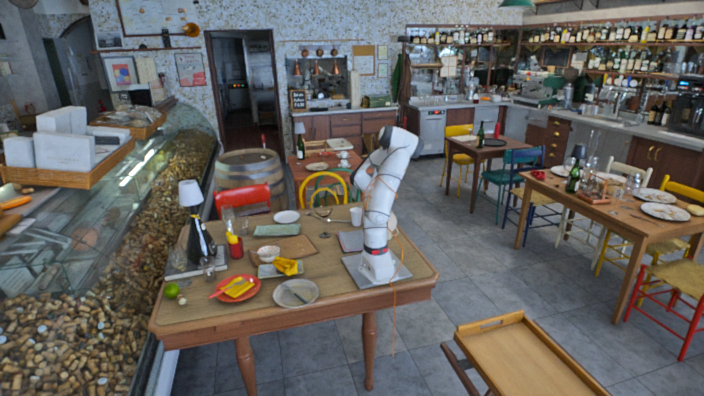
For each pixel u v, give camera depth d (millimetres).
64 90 6177
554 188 2808
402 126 6421
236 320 1541
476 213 4172
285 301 1612
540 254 3333
